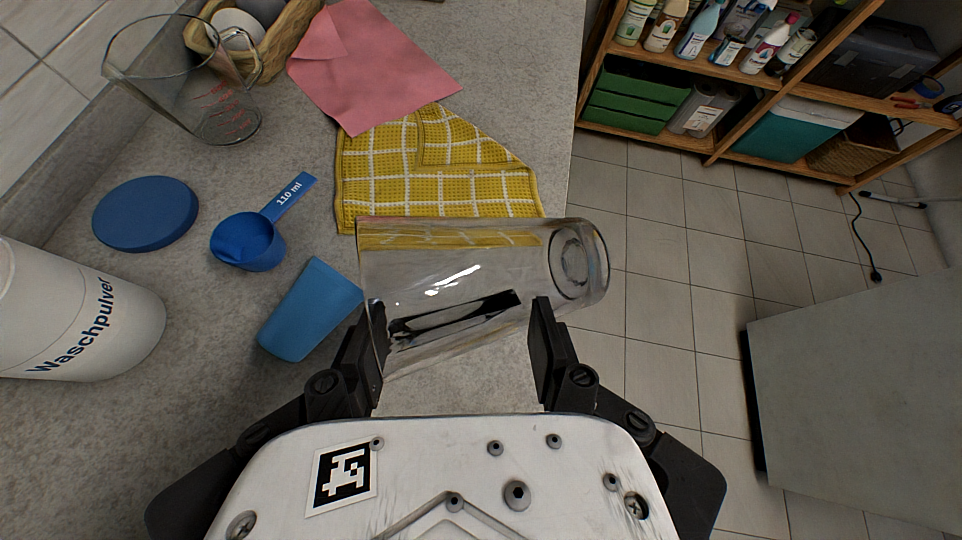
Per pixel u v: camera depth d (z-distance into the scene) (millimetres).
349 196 433
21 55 343
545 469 76
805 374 1086
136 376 339
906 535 1172
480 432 83
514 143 513
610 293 1418
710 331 1398
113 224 386
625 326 1368
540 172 497
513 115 536
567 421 86
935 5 1288
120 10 417
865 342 940
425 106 518
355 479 72
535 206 470
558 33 631
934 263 1670
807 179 1807
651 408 1250
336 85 520
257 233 406
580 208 1573
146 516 84
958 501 715
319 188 446
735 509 1148
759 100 1537
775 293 1504
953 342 770
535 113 543
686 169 1742
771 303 1482
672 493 92
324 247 415
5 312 233
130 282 348
